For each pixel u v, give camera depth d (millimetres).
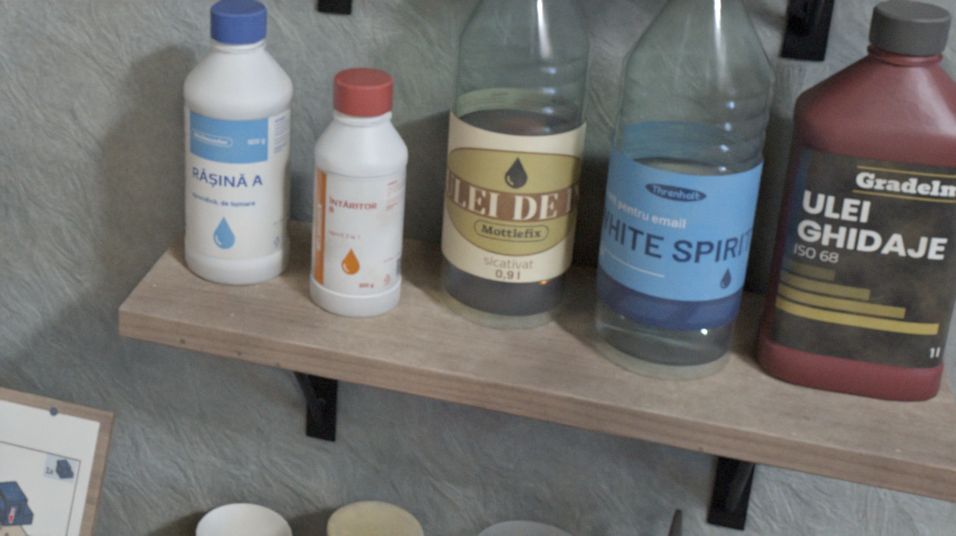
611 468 987
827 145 744
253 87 876
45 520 1057
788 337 789
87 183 1079
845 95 740
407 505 1067
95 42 1032
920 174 729
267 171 895
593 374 812
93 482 1051
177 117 1027
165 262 957
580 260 942
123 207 1074
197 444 1127
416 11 926
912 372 769
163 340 892
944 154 721
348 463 1075
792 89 849
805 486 935
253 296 909
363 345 848
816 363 785
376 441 1058
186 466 1139
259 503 1123
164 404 1126
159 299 908
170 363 1109
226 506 1096
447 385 822
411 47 936
